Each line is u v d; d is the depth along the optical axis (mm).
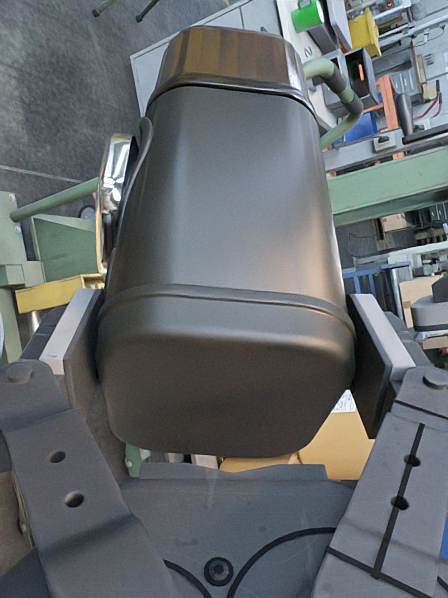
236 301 113
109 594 53
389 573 56
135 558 57
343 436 1802
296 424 143
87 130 1804
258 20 1764
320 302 116
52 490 68
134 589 54
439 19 6883
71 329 116
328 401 130
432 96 7919
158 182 138
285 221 131
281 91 171
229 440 154
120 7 2132
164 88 171
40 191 1554
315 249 128
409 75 7528
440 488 70
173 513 72
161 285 113
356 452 1779
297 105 168
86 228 1493
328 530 70
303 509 74
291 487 77
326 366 116
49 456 74
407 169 883
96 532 62
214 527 70
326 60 897
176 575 64
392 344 115
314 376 120
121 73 2058
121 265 125
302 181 143
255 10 1766
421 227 12380
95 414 1608
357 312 128
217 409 136
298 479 80
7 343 1246
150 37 2318
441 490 70
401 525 65
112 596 53
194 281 116
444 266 4839
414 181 879
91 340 125
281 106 165
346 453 1797
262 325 110
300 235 129
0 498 1264
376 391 113
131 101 2076
